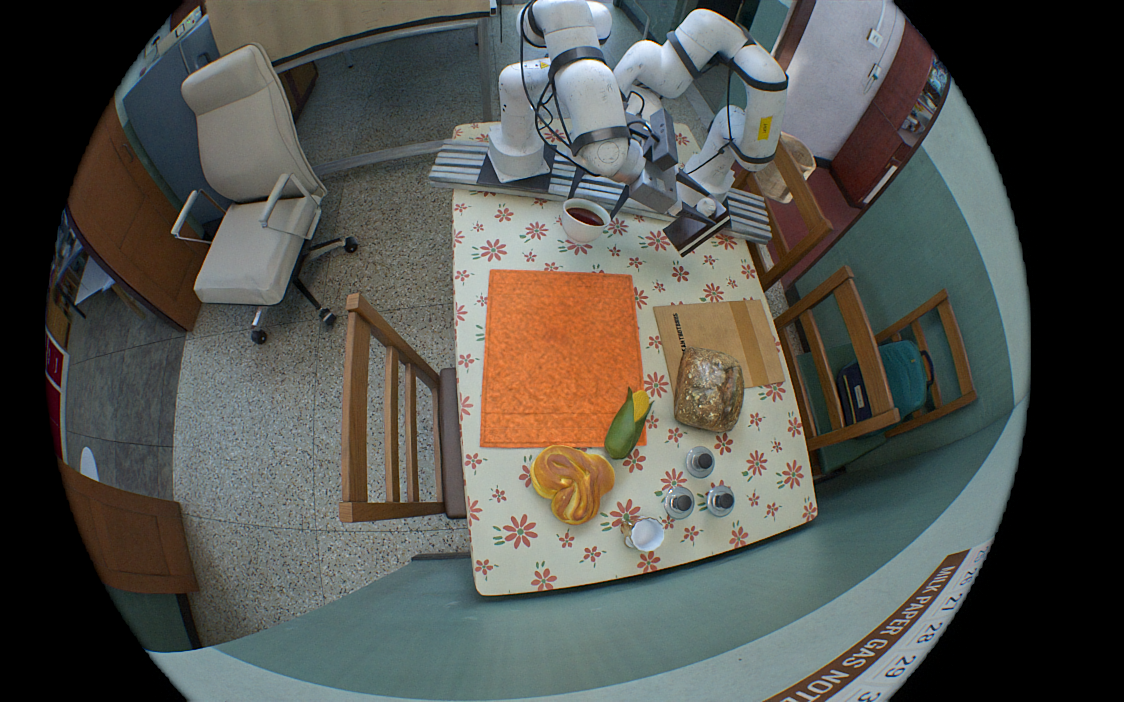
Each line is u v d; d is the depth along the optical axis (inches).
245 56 29.18
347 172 77.44
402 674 12.29
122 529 28.82
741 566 22.78
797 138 78.89
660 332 32.53
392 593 28.11
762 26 52.86
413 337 63.69
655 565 25.87
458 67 94.30
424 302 66.09
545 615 20.87
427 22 44.12
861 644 6.49
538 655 14.58
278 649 12.28
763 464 28.79
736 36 18.45
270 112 38.56
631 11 111.06
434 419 42.38
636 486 28.05
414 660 14.04
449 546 52.20
